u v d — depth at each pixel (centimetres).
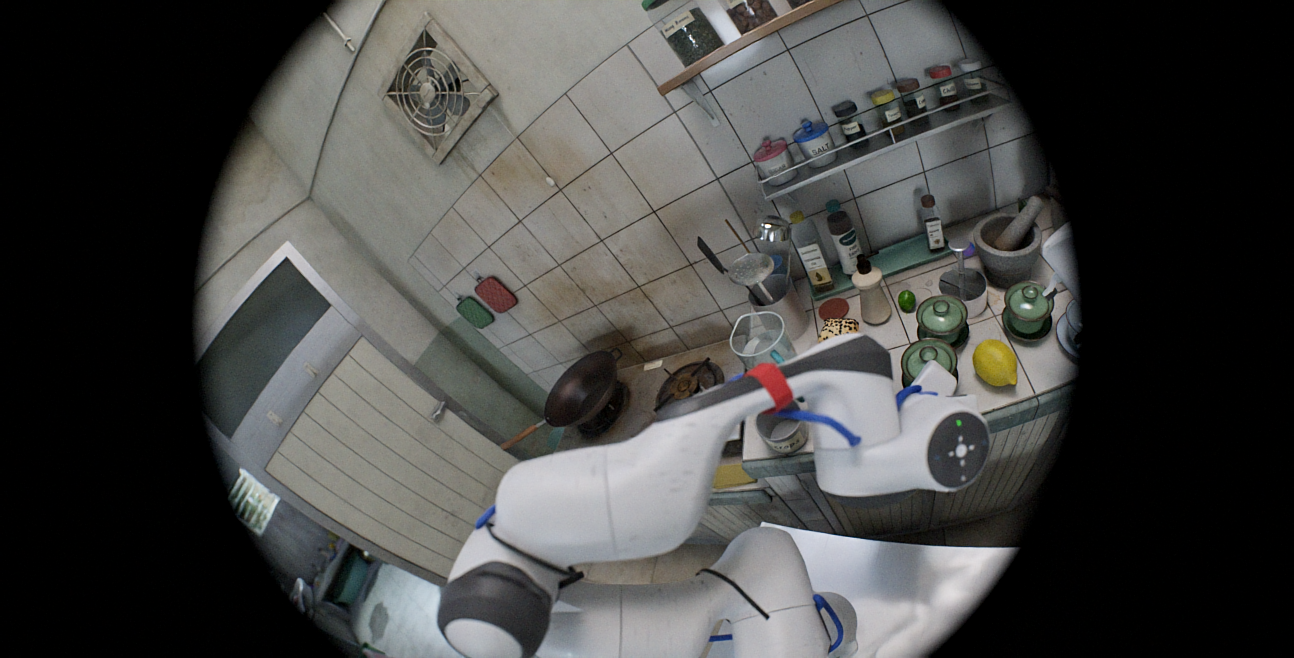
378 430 121.3
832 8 49.2
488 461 154.7
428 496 130.8
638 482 26.9
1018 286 43.8
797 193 81.2
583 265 115.8
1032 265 43.8
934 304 53.6
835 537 60.7
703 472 27.7
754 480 78.2
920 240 75.3
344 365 115.2
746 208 88.1
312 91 85.0
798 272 96.8
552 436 164.6
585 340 142.9
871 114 62.2
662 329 127.5
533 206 104.0
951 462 21.5
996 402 41.3
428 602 197.7
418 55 79.0
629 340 135.9
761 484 77.9
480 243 120.1
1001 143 52.3
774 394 30.3
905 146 63.9
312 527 272.0
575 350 149.4
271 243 107.1
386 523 114.6
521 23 66.3
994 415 40.3
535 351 157.9
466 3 63.1
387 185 111.3
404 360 133.7
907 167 67.0
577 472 28.0
